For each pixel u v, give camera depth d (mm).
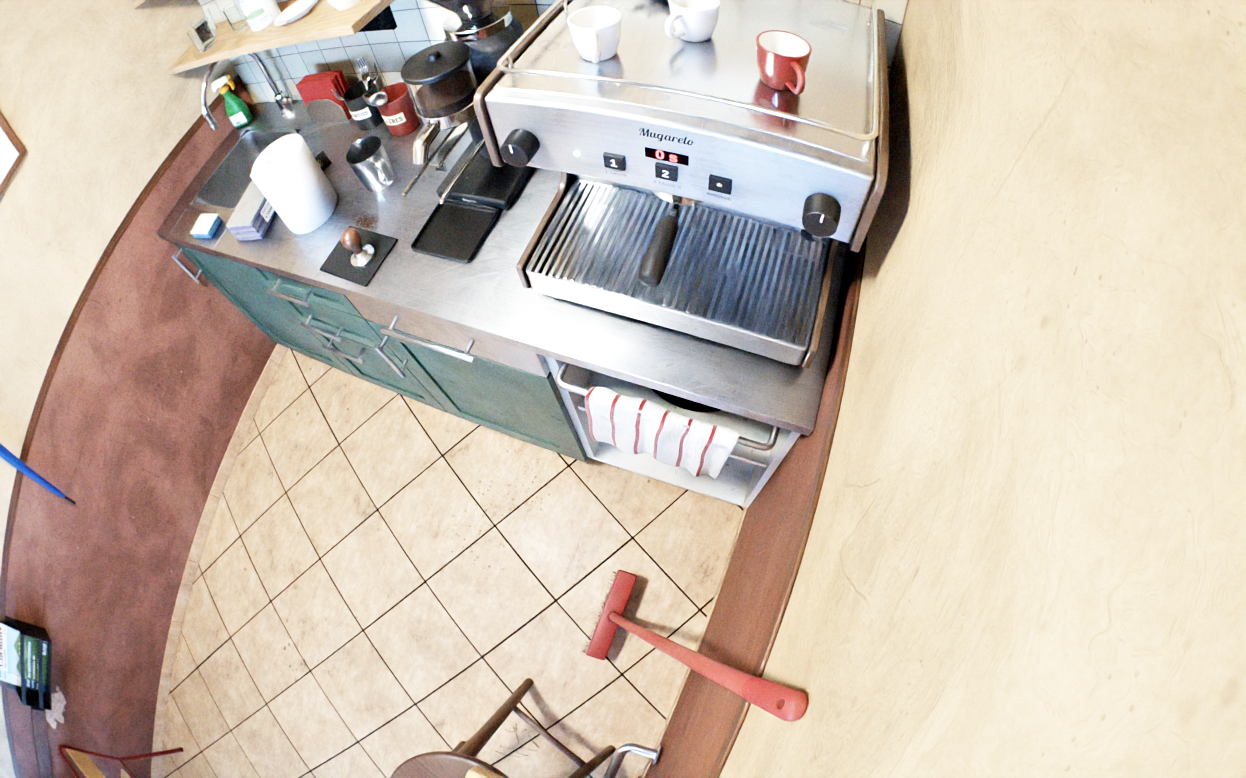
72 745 696
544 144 631
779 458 1113
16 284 682
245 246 1111
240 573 1657
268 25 906
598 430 1136
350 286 1016
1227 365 65
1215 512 61
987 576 189
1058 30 168
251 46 874
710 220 876
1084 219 164
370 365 1633
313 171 1003
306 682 1484
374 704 1458
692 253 851
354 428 1875
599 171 646
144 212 1139
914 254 479
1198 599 56
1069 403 162
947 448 290
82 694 876
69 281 904
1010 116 255
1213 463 66
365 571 1656
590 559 1641
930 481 302
